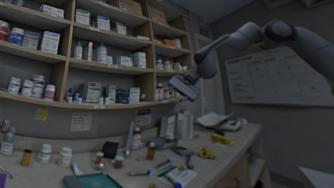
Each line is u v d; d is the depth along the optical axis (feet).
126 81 3.006
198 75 1.450
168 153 1.259
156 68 2.813
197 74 1.469
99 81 2.916
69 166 1.444
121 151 1.841
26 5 3.493
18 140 1.996
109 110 2.613
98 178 0.999
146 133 2.255
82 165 1.462
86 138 2.226
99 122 2.446
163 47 2.971
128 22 3.517
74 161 1.616
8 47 2.332
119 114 2.578
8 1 3.272
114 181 0.862
